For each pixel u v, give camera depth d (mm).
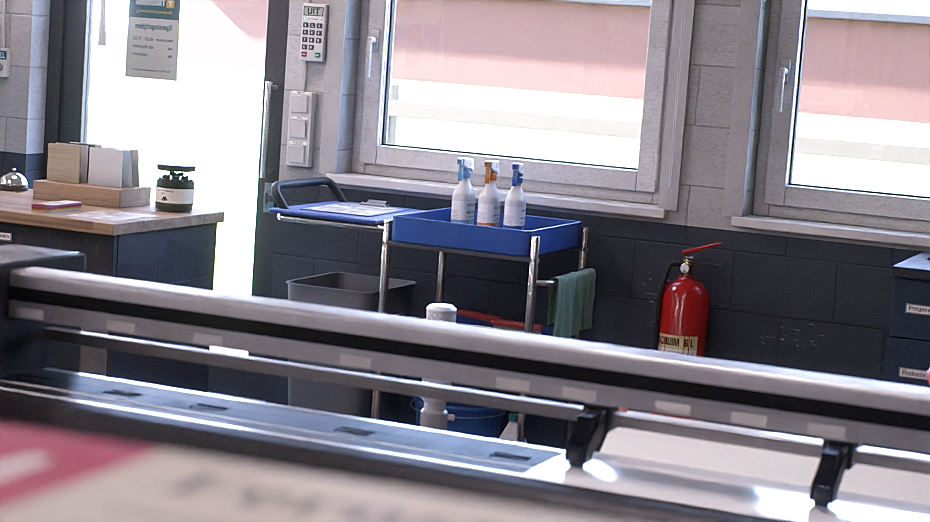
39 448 508
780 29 5589
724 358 5662
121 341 2439
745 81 5556
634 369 2091
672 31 5741
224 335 2292
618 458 2194
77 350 2569
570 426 5772
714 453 2294
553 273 5854
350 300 5607
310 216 5585
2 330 2408
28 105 6567
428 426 4011
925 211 5467
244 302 2281
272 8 6291
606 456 2200
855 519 1982
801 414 2021
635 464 2169
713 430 2138
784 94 5600
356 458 2110
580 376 2116
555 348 2126
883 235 5417
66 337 2471
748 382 2041
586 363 2112
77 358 2571
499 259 5921
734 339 5645
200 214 5083
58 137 6658
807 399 2017
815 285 5536
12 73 6580
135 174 5202
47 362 2507
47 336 2483
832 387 2006
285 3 6271
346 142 6159
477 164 6003
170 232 4979
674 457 2300
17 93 6579
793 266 5557
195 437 2176
